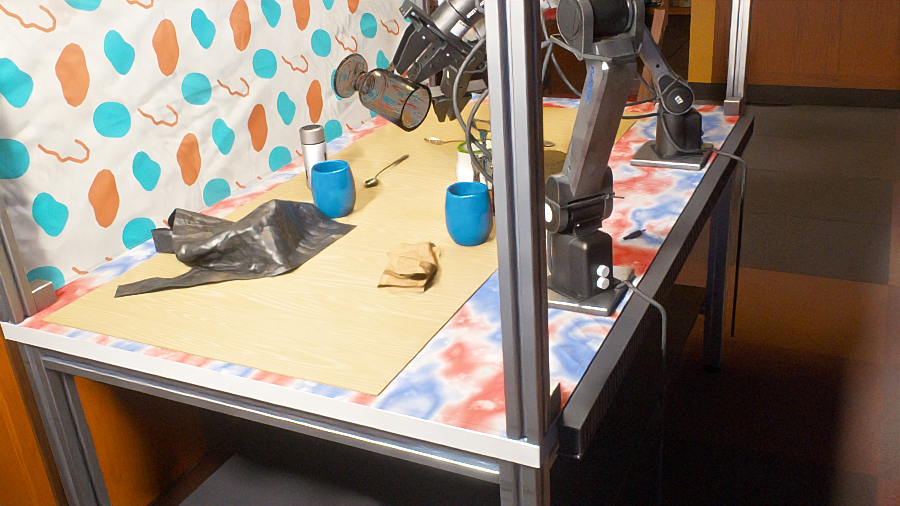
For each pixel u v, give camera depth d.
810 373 2.349
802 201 3.442
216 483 1.726
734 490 1.949
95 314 1.329
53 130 1.381
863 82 4.488
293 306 1.308
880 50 4.398
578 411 1.024
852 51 4.454
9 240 1.290
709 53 4.762
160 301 1.354
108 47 1.459
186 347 1.216
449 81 1.797
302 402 1.108
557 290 1.267
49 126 1.374
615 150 1.882
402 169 1.855
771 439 2.104
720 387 2.317
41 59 1.346
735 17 2.001
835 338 2.502
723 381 2.342
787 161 3.872
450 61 1.343
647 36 1.690
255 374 1.143
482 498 1.632
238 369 1.158
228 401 1.199
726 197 2.164
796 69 4.604
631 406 1.866
